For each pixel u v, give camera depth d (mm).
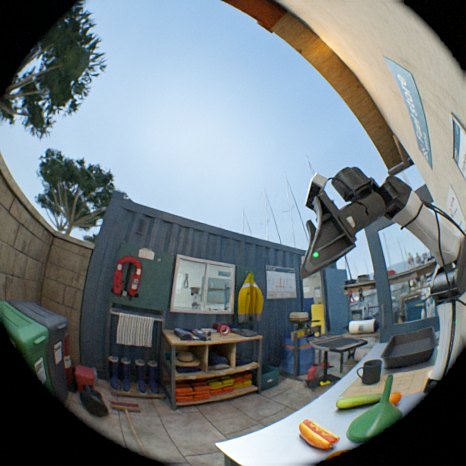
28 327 276
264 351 2381
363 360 566
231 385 1440
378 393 212
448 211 506
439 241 184
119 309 1574
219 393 1294
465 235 148
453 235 175
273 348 2502
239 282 2659
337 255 217
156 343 1648
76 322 1169
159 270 2049
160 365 1501
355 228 256
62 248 1410
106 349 1235
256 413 991
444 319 128
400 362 336
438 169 481
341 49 751
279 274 3272
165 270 2095
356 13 224
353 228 256
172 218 2495
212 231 2814
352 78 1094
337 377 1388
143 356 1483
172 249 2312
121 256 1830
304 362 1966
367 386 313
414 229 240
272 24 932
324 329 3479
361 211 258
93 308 1393
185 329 1813
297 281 3513
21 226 691
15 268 560
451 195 404
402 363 325
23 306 420
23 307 411
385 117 1124
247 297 2484
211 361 1478
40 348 286
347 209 268
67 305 1187
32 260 885
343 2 211
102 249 1744
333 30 543
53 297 1098
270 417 897
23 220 717
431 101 246
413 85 295
